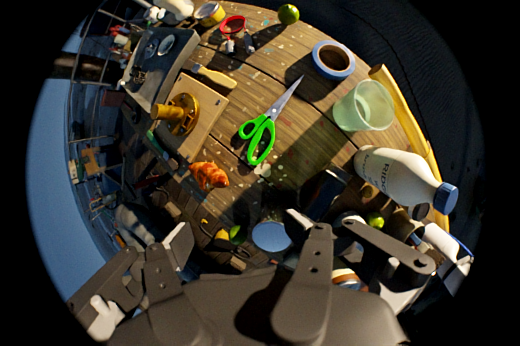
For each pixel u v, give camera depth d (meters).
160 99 0.313
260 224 0.250
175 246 0.066
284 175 0.317
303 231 0.074
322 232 0.062
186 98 0.287
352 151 0.264
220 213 0.392
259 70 0.269
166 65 0.301
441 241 0.098
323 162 0.288
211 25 0.233
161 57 0.295
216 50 0.267
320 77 0.237
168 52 0.286
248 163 0.330
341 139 0.264
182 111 0.294
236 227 0.351
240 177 0.345
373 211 0.262
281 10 0.154
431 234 0.139
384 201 0.266
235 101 0.297
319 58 0.204
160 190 1.578
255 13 0.206
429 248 0.105
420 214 0.152
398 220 0.230
